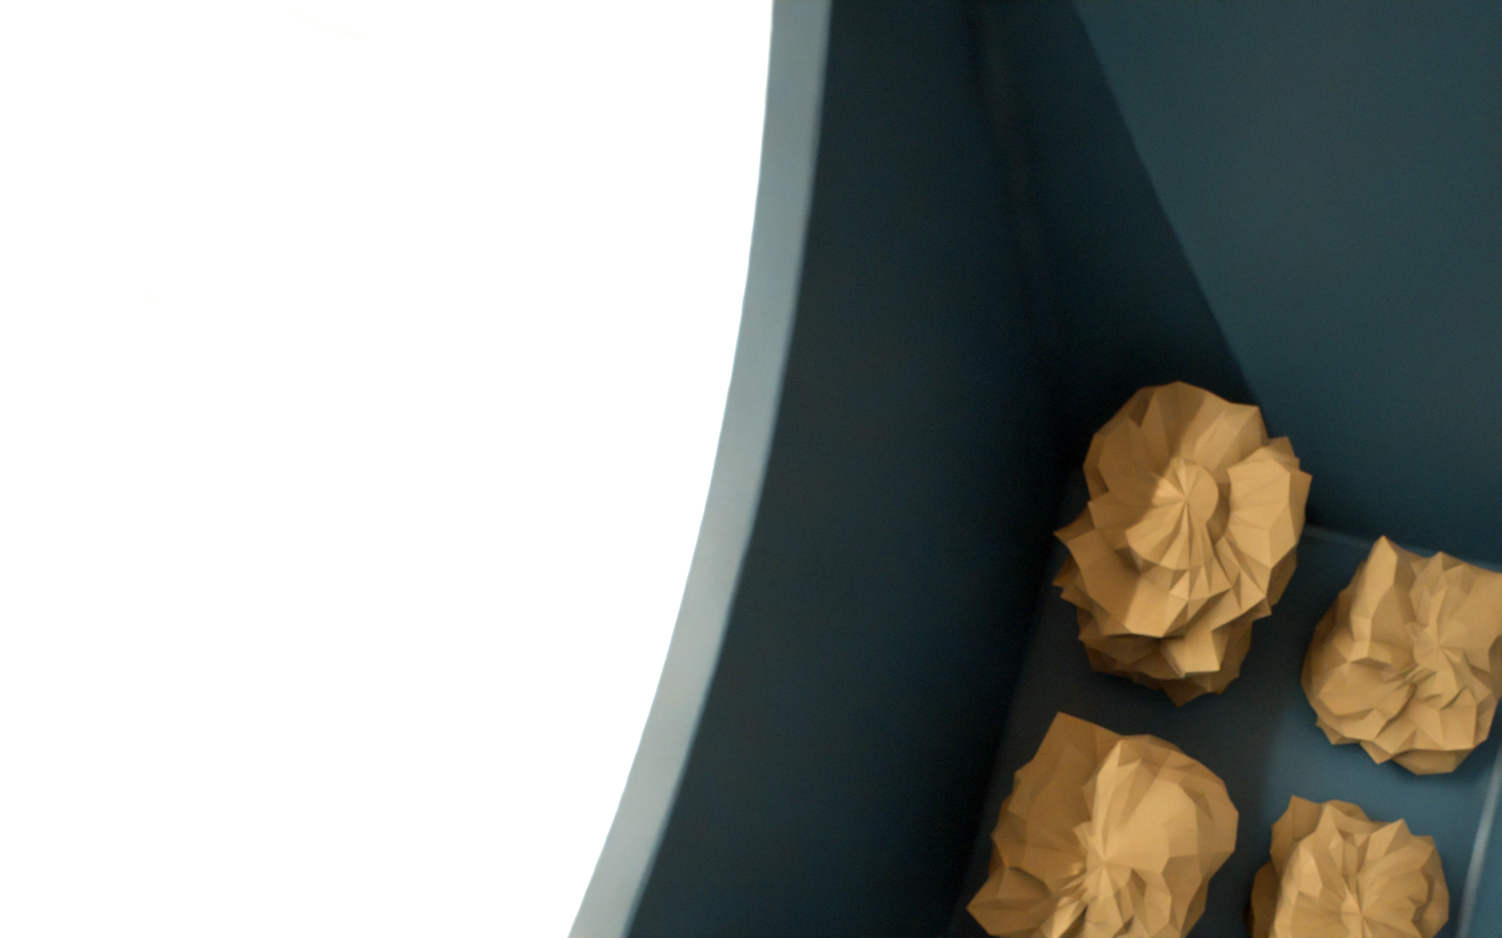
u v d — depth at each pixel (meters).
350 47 0.584
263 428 0.573
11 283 0.575
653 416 0.576
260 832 0.560
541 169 0.583
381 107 0.583
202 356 0.574
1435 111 0.193
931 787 0.283
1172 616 0.249
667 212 0.583
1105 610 0.251
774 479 0.148
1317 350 0.264
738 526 0.143
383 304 0.577
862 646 0.197
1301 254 0.231
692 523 0.572
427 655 0.566
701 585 0.143
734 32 0.588
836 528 0.172
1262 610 0.260
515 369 0.577
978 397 0.240
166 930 0.557
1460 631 0.312
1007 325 0.253
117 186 0.579
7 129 0.579
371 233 0.579
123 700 0.564
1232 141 0.208
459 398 0.575
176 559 0.568
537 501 0.572
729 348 0.579
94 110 0.580
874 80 0.163
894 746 0.236
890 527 0.198
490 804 0.561
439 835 0.560
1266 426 0.310
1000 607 0.316
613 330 0.579
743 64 0.588
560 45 0.586
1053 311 0.280
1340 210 0.217
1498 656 0.320
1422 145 0.199
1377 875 0.313
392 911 0.557
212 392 0.573
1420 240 0.220
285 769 0.562
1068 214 0.241
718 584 0.143
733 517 0.144
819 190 0.149
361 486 0.572
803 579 0.164
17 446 0.571
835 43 0.151
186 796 0.561
